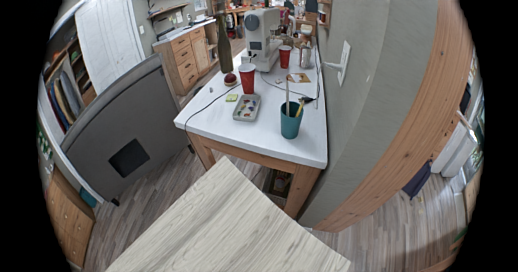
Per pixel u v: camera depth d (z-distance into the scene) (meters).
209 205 0.318
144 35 1.448
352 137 0.264
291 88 0.636
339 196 0.426
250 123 0.494
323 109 0.527
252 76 0.559
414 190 0.712
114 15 0.801
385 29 0.124
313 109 0.529
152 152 0.983
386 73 0.160
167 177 1.158
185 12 2.114
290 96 0.593
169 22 1.843
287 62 0.757
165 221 0.276
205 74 2.585
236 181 0.363
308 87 0.639
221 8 4.577
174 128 1.055
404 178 0.282
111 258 0.434
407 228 0.584
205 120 0.519
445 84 0.087
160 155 1.055
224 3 4.416
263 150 0.431
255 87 0.654
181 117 0.542
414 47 0.106
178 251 0.231
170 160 1.293
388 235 0.637
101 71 0.890
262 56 0.687
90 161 0.503
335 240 0.758
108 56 0.944
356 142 0.267
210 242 0.257
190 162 1.280
